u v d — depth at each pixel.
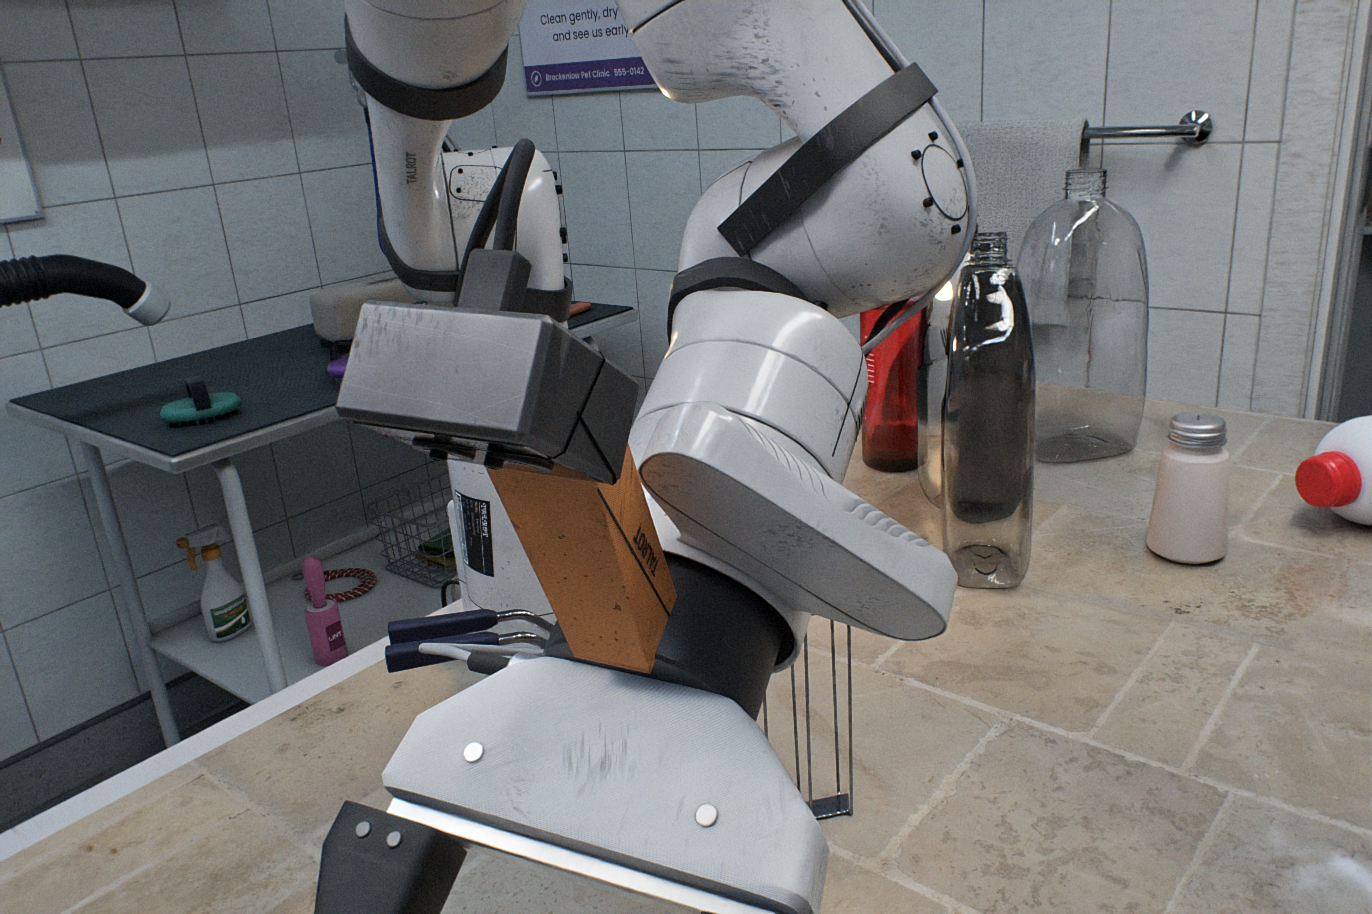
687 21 0.353
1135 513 0.896
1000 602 0.770
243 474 2.343
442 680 0.724
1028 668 0.687
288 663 1.940
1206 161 1.572
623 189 2.294
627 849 0.258
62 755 2.135
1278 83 1.485
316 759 0.648
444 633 0.500
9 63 1.873
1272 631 0.708
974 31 1.724
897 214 0.356
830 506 0.259
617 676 0.288
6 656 2.025
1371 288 2.712
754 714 0.291
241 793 0.622
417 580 2.217
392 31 0.494
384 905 0.269
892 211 0.355
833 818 0.565
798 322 0.334
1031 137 1.629
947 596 0.271
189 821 0.601
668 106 2.151
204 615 2.018
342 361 1.794
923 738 0.625
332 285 2.440
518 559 0.709
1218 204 1.580
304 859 0.565
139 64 2.040
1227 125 1.540
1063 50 1.648
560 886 0.532
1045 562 0.824
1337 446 0.827
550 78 2.306
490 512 0.699
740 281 0.362
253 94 2.224
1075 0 1.615
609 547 0.240
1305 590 0.755
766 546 0.268
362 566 2.312
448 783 0.279
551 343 0.187
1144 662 0.684
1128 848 0.529
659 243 2.278
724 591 0.287
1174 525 0.795
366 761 0.643
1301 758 0.584
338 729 0.677
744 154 2.073
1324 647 0.685
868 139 0.352
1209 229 1.598
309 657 1.955
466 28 0.494
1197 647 0.696
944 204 0.365
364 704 0.703
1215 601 0.750
